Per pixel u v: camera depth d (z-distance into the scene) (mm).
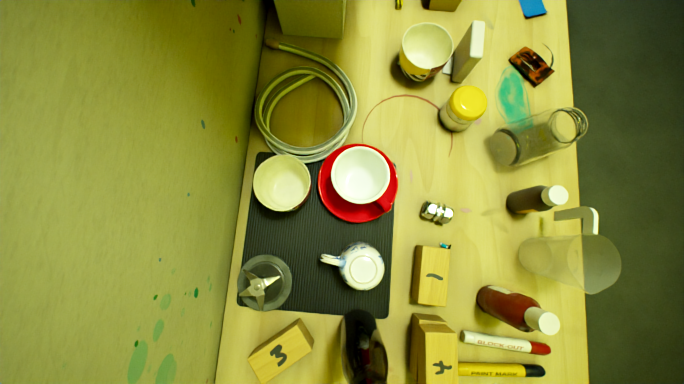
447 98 488
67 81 164
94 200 190
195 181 319
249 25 441
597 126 1430
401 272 440
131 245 228
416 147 474
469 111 419
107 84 192
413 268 441
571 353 420
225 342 423
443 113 461
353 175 448
